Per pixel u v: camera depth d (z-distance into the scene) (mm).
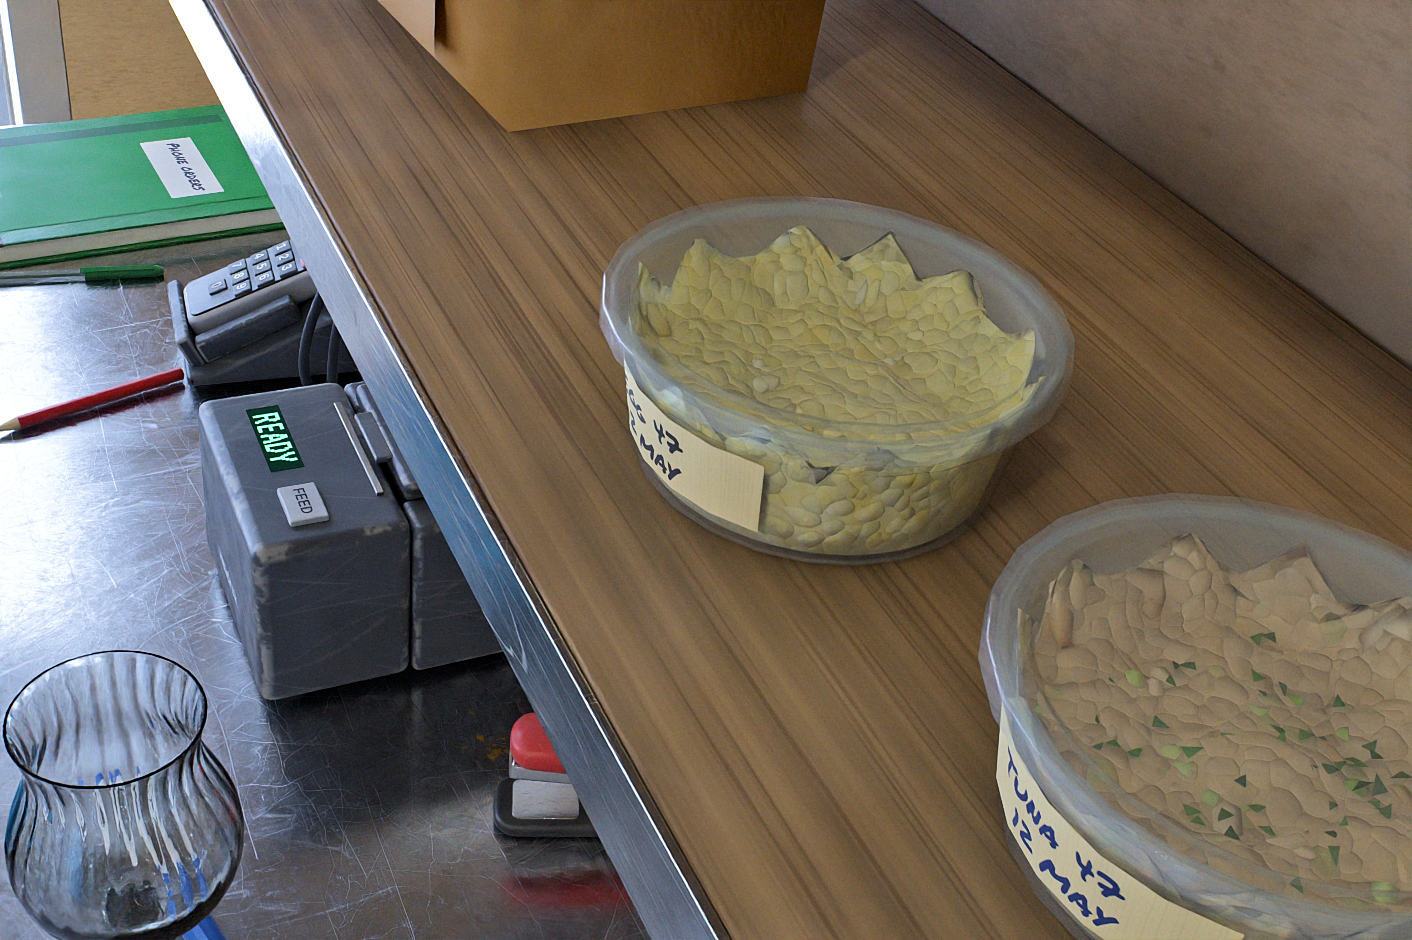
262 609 857
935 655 392
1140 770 335
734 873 333
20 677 902
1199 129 598
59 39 1736
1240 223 588
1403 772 341
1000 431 406
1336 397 508
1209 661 363
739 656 385
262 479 882
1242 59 574
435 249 520
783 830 344
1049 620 359
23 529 999
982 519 438
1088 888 314
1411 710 355
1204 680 359
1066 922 327
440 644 923
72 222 1255
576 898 824
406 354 472
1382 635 365
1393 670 362
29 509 1014
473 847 842
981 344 451
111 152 1350
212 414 923
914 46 701
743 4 624
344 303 516
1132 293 547
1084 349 514
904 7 737
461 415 450
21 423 1072
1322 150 548
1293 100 556
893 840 345
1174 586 374
